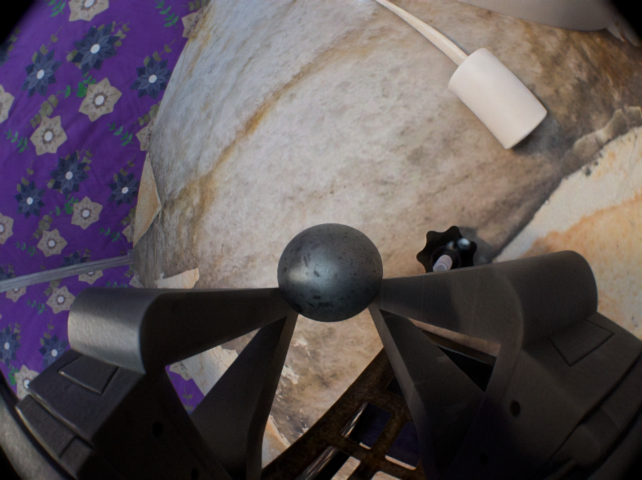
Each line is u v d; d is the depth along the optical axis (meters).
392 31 0.139
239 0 0.227
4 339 0.148
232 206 0.264
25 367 0.168
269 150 0.224
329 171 0.192
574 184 0.093
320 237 0.070
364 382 0.110
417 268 0.164
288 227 0.223
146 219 0.453
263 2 0.203
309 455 0.068
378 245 0.178
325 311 0.066
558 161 0.098
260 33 0.212
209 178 0.286
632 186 0.059
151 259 0.459
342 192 0.188
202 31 0.283
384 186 0.169
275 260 0.238
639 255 0.060
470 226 0.140
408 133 0.153
